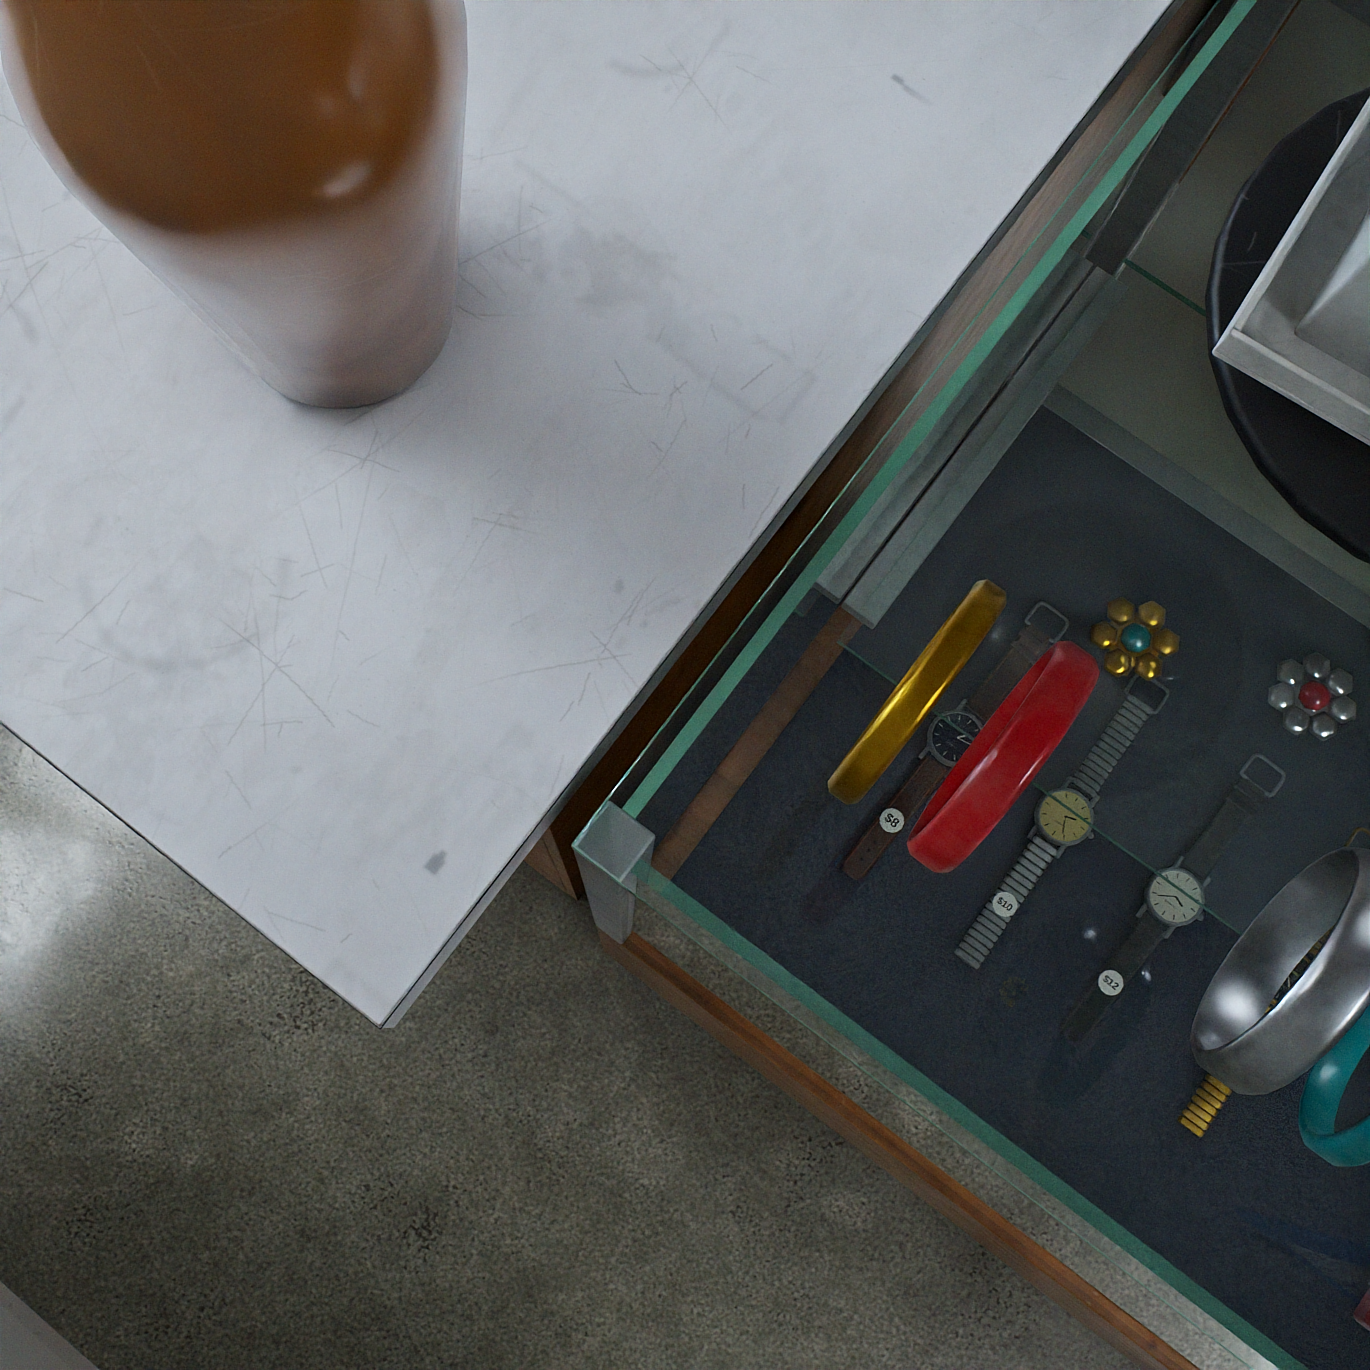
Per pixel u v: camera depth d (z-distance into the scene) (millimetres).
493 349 630
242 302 494
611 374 627
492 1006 1476
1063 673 423
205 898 1500
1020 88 652
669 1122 1453
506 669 603
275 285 478
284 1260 1431
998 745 415
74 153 428
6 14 406
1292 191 625
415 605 608
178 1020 1476
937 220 640
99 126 412
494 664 603
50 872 1506
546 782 593
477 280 636
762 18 660
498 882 603
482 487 618
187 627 607
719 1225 1433
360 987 578
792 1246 1429
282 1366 1412
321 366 564
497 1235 1433
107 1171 1448
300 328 520
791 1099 1456
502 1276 1426
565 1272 1426
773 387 625
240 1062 1468
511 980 1481
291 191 430
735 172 645
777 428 622
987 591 435
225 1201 1442
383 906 584
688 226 640
